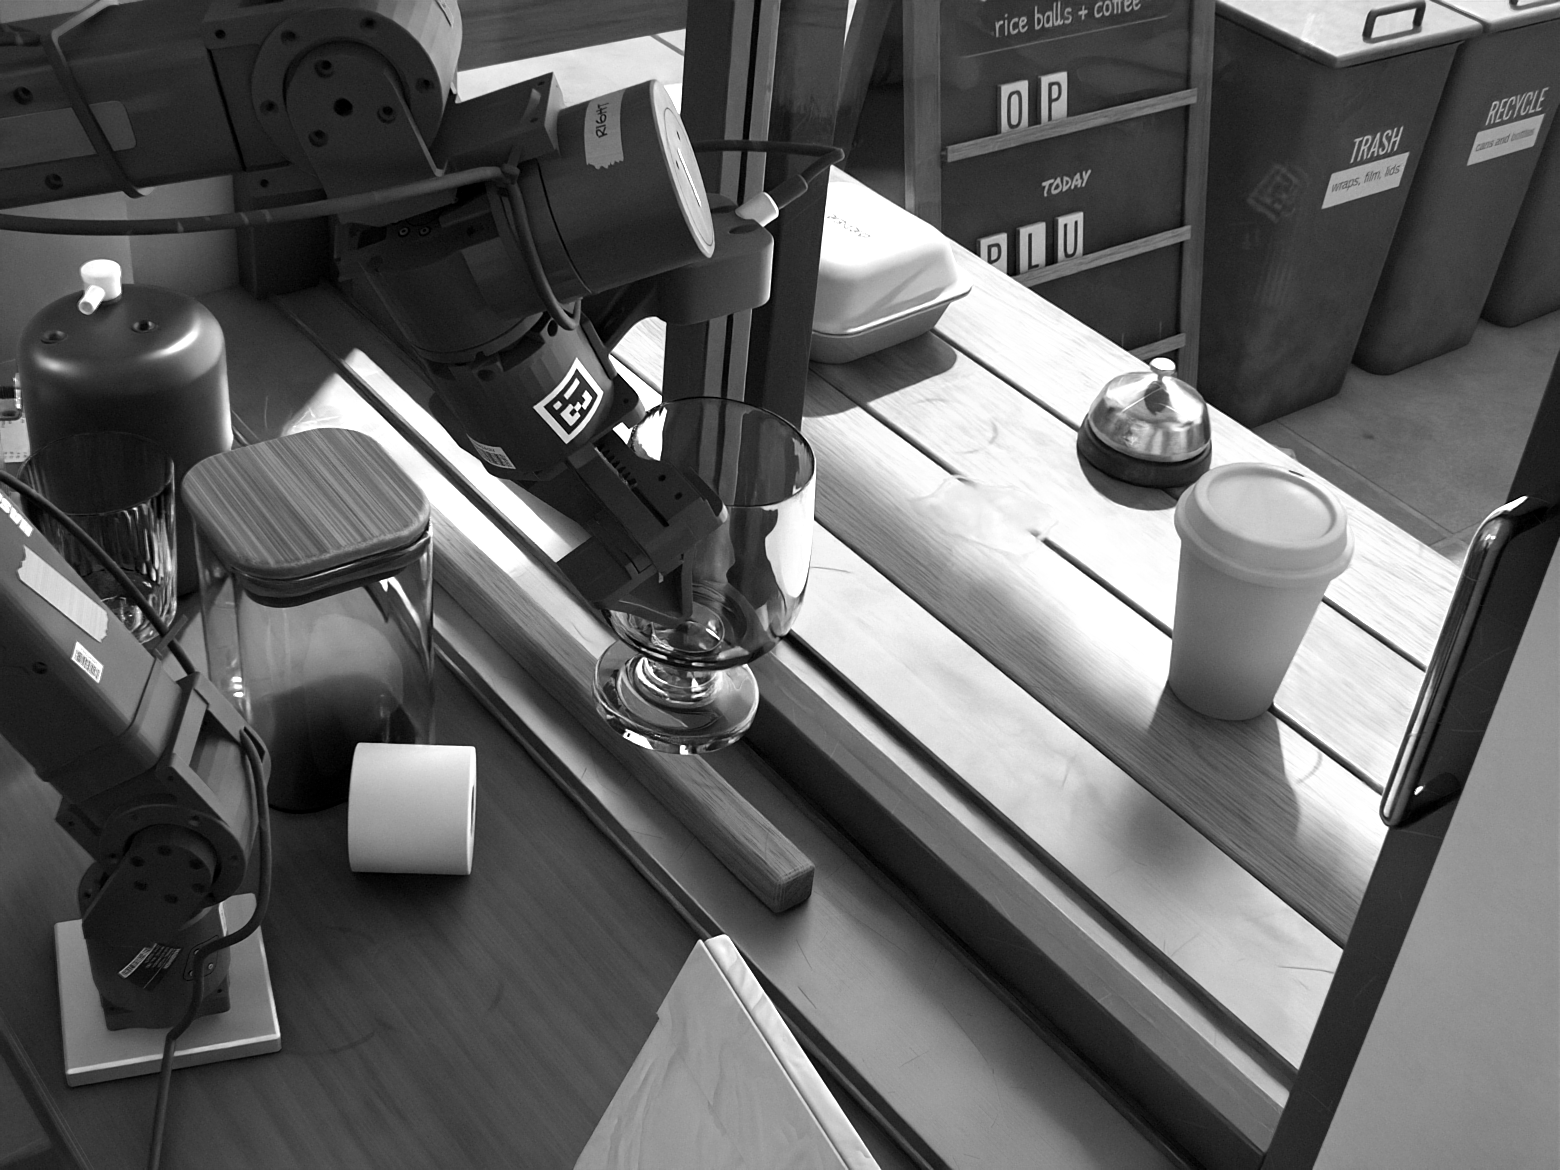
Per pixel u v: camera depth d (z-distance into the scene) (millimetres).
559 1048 908
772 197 759
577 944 960
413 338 694
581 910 978
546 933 964
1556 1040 571
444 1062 895
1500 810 562
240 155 656
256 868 977
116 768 793
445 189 625
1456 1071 607
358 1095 875
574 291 676
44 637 757
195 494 949
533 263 655
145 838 804
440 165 645
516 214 645
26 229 558
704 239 677
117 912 822
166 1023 876
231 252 1385
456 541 1146
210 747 832
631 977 947
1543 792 548
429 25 633
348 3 611
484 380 703
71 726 779
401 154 631
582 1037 915
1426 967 604
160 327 1073
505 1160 856
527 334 707
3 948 918
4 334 1656
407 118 624
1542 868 557
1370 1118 643
